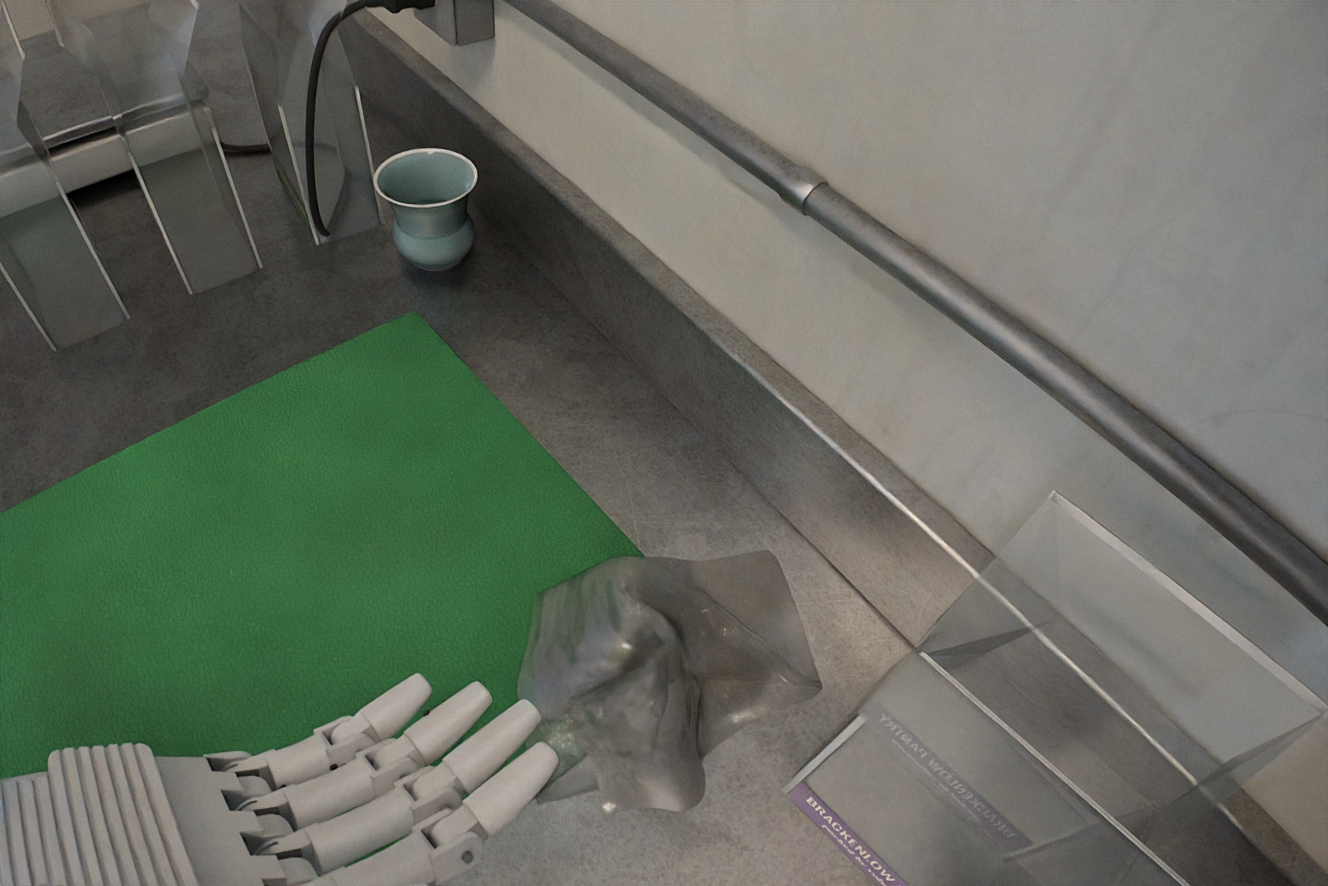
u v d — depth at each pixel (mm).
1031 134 300
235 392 564
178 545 477
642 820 404
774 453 511
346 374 583
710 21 413
